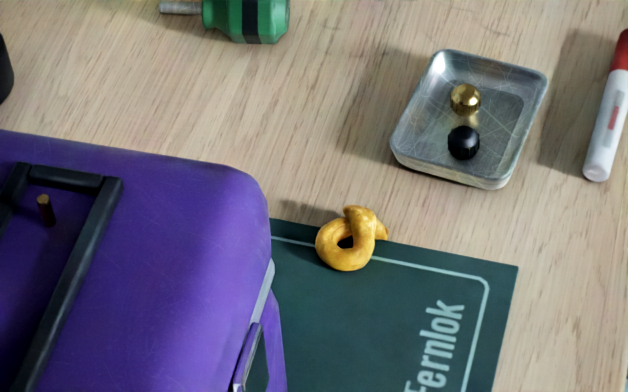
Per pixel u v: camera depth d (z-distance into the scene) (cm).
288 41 91.2
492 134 84.0
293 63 89.7
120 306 52.6
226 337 53.9
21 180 56.6
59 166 57.8
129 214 55.8
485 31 90.9
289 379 72.7
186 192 56.4
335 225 78.3
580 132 84.3
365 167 83.2
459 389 71.8
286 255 78.4
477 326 74.4
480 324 74.5
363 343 74.0
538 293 76.1
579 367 72.7
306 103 87.2
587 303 75.5
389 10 92.8
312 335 74.6
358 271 77.4
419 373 72.6
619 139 83.7
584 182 81.5
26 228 55.5
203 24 90.0
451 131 82.6
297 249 78.7
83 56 91.2
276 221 80.2
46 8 94.7
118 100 88.2
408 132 83.9
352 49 90.4
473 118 85.0
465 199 81.1
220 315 53.5
